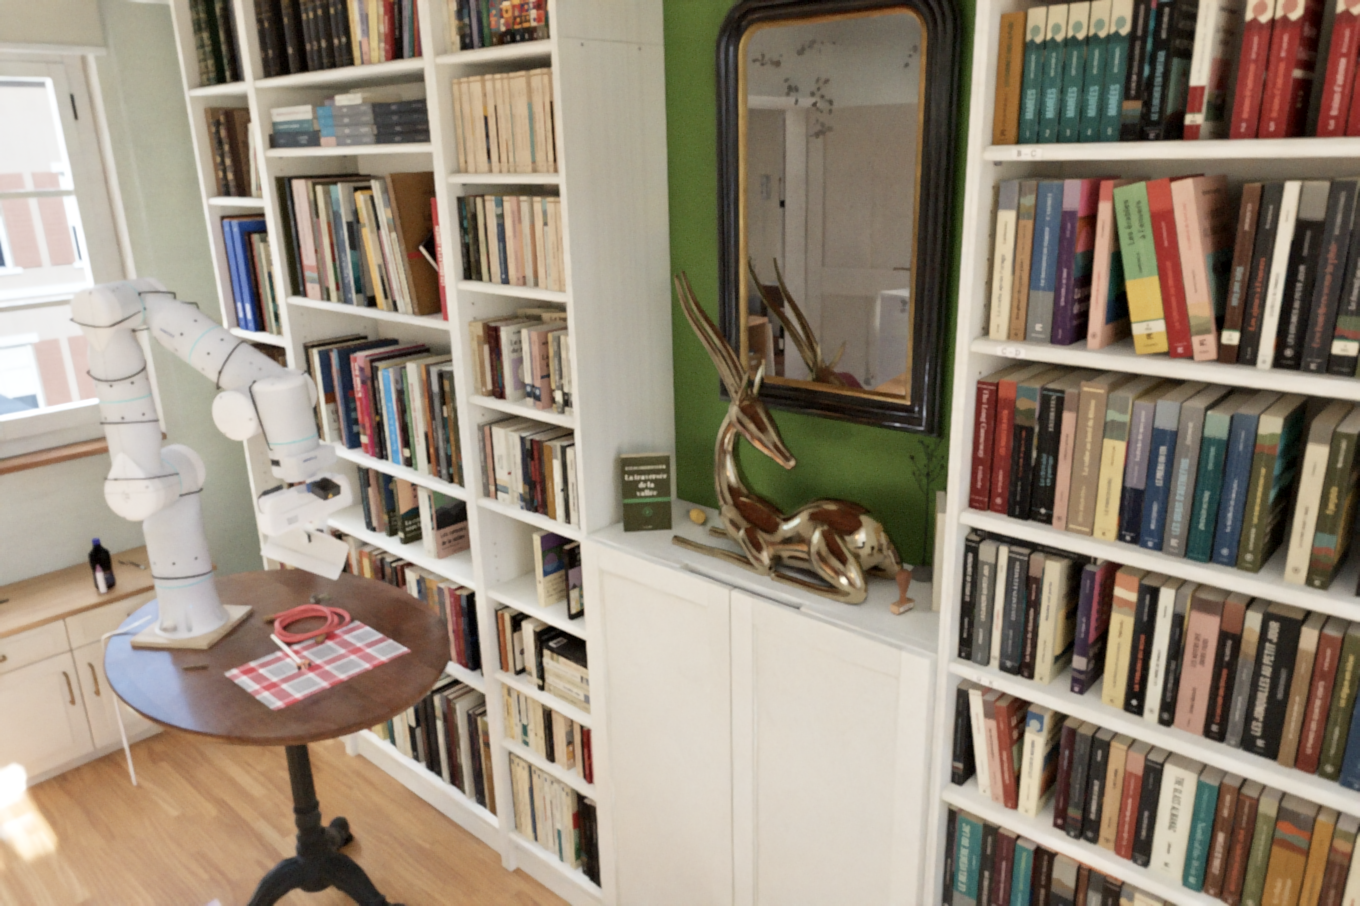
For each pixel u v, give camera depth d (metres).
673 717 1.970
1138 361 1.221
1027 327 1.335
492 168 2.005
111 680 2.114
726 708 1.847
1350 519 1.200
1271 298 1.125
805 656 1.689
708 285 2.018
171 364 3.419
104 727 3.100
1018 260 1.317
